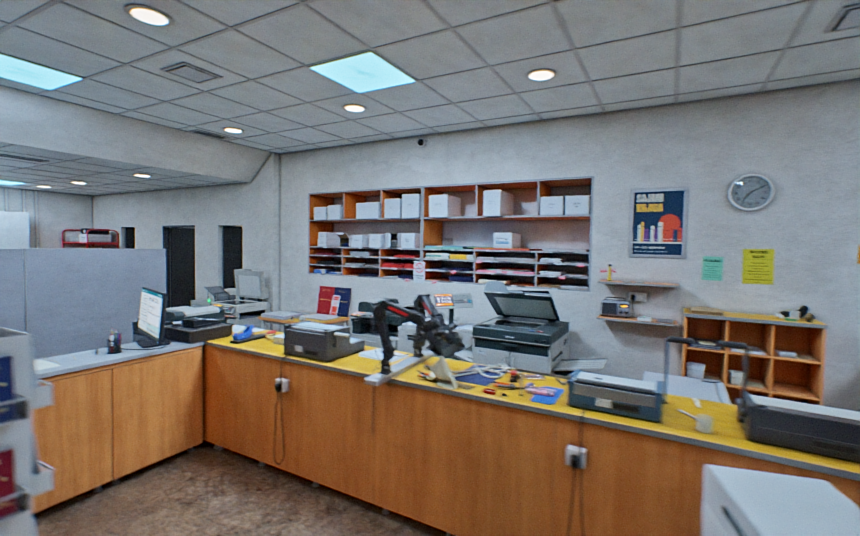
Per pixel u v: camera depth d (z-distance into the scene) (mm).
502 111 4083
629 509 1935
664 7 2283
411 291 5162
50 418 2591
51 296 4015
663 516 1869
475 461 2298
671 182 3801
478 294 4741
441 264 5487
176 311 3743
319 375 2826
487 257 4692
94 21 2554
